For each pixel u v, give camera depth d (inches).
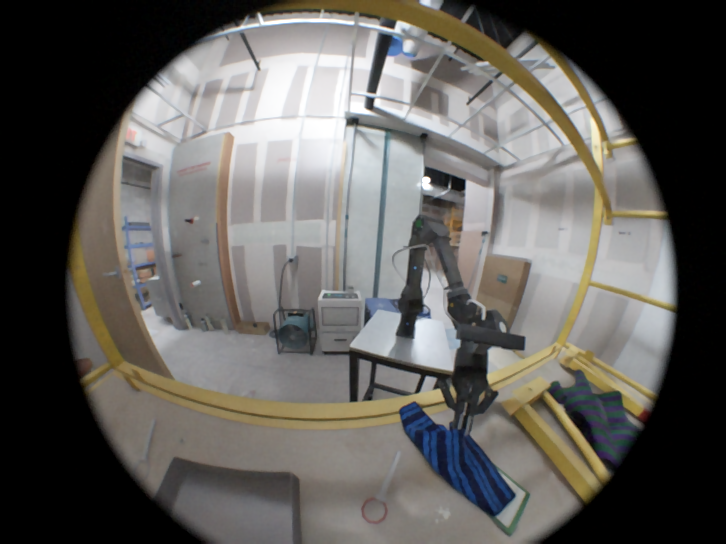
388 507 4.04
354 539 2.40
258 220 52.77
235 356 45.75
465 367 9.90
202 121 28.76
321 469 5.89
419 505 4.01
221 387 31.81
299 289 65.38
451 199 232.93
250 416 8.06
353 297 52.41
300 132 43.03
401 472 6.01
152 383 6.13
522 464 4.64
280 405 9.74
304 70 30.72
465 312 12.21
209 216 43.18
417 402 11.36
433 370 15.61
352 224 63.18
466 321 11.91
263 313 65.58
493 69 13.77
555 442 4.15
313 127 43.78
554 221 39.34
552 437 4.55
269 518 2.52
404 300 20.13
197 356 39.13
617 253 17.53
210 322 54.98
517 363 15.00
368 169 56.24
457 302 12.75
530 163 42.45
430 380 46.52
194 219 41.51
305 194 53.40
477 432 8.01
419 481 5.37
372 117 43.69
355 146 51.82
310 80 33.80
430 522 3.04
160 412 4.67
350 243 65.70
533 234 50.35
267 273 60.43
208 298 53.26
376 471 6.10
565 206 33.19
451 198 230.57
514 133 43.76
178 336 44.71
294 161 47.80
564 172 29.16
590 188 21.66
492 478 4.42
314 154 48.34
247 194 48.15
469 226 93.59
